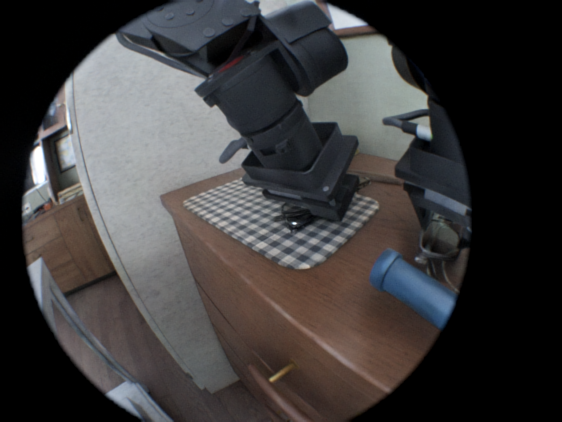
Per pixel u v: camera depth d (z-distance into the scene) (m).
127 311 1.264
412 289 0.091
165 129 0.401
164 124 0.396
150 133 0.387
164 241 0.470
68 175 1.478
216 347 0.664
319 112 0.559
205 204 0.321
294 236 0.212
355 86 0.429
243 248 0.212
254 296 0.168
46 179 1.258
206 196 0.350
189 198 0.356
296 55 0.124
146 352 0.972
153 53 0.149
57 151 1.339
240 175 0.436
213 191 0.366
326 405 0.159
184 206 0.328
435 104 0.087
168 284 0.504
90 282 1.526
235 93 0.134
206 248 0.236
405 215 0.211
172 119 0.401
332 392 0.140
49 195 1.391
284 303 0.145
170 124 0.403
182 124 0.416
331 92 0.496
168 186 0.441
